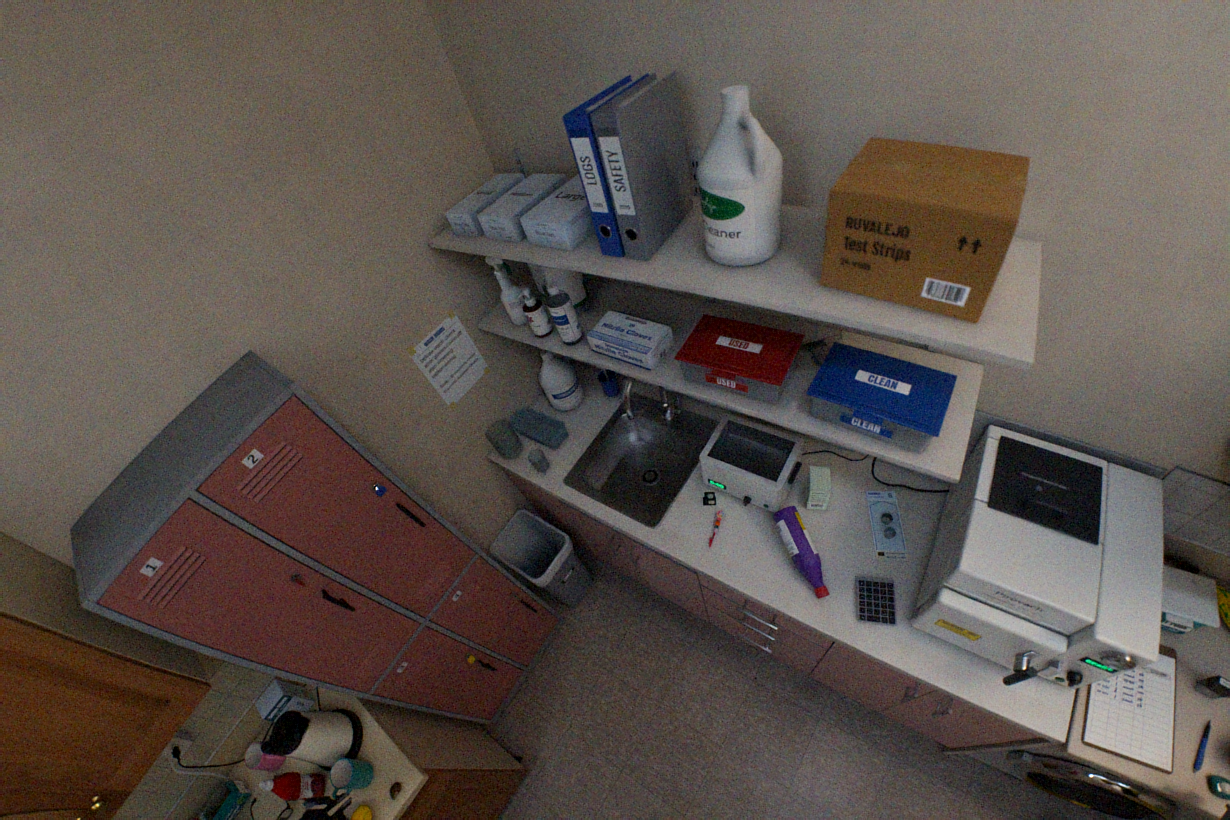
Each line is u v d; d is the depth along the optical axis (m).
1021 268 0.703
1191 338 0.671
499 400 1.806
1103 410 0.885
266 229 0.969
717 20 0.776
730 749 1.738
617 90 0.867
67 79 0.567
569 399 1.841
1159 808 0.849
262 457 0.854
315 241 1.071
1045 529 0.873
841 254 0.714
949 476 0.846
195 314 0.901
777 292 0.798
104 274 0.730
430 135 1.219
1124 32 0.463
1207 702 0.784
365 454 1.053
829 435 0.968
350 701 1.305
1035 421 1.015
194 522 0.772
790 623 1.336
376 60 1.023
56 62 0.547
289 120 0.922
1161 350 0.723
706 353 1.082
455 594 1.476
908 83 0.690
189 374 0.926
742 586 1.291
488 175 1.424
